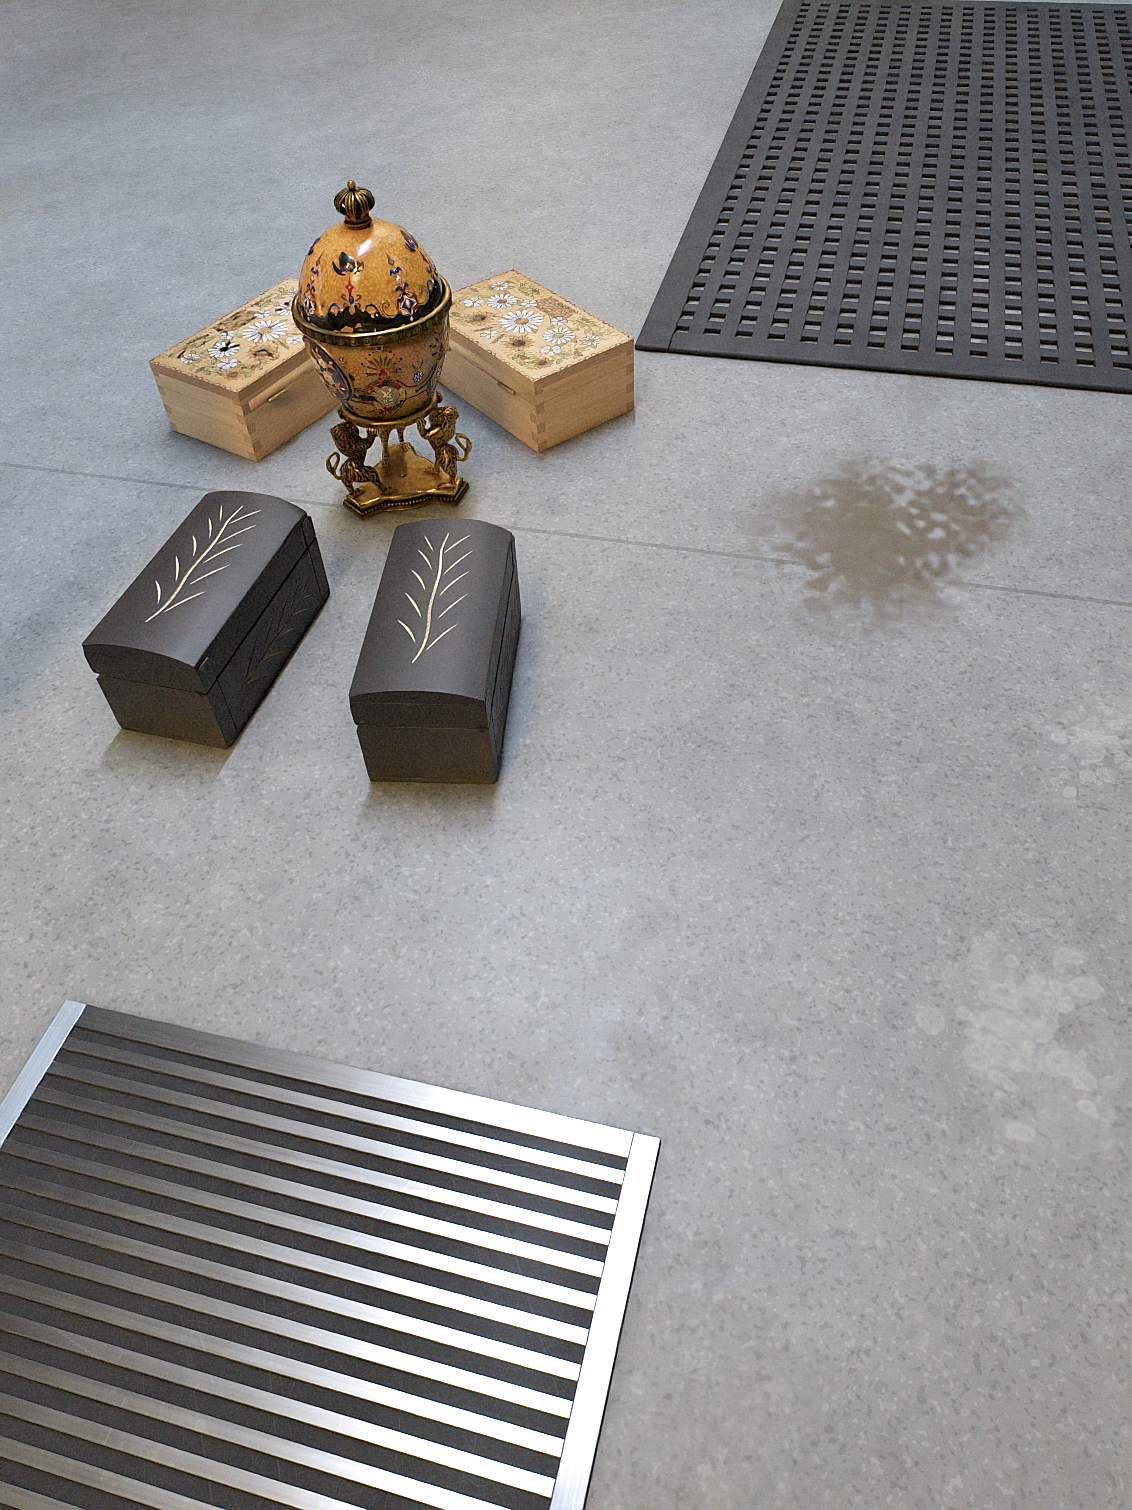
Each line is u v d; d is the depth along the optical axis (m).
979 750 0.634
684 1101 0.503
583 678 0.688
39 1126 0.505
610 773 0.635
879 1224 0.463
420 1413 0.421
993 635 0.697
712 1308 0.445
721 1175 0.480
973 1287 0.445
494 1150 0.488
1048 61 1.366
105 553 0.795
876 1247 0.457
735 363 0.931
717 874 0.585
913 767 0.628
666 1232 0.465
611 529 0.787
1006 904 0.565
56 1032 0.536
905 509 0.786
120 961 0.566
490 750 0.611
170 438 0.893
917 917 0.562
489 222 1.139
